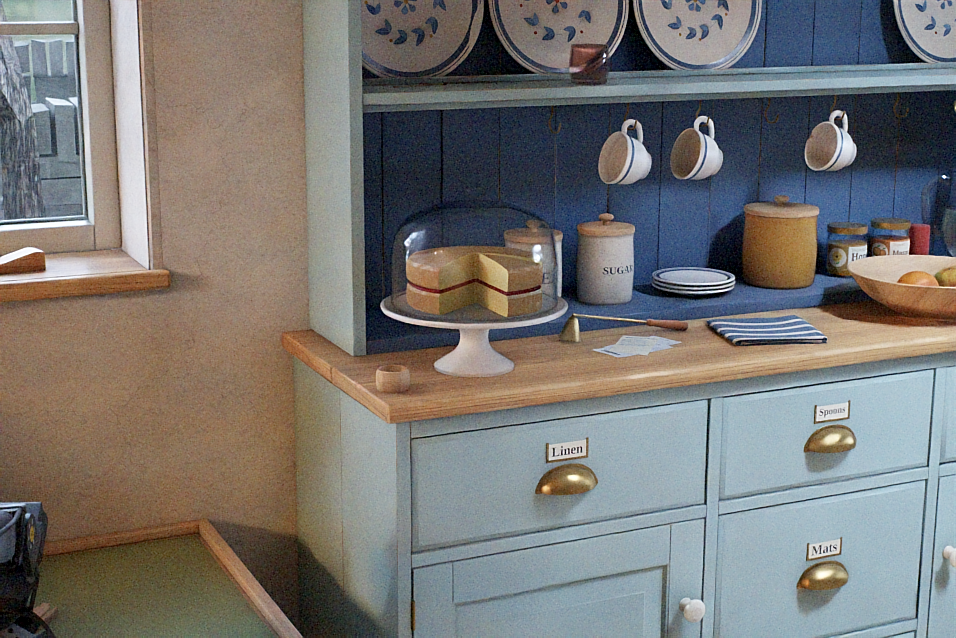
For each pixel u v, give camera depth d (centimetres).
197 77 232.7
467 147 253.1
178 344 240.1
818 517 243.2
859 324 252.5
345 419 226.9
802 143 281.9
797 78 256.8
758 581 240.7
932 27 285.8
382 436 212.9
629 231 254.2
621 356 230.5
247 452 248.9
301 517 252.2
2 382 229.7
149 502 243.6
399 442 208.3
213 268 240.0
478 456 214.1
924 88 268.5
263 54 236.3
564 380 217.3
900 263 271.9
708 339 241.9
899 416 246.1
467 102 231.6
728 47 266.5
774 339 238.2
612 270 254.1
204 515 248.1
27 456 233.7
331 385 231.4
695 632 237.4
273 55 237.0
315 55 233.2
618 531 227.2
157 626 210.4
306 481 247.8
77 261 241.8
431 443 210.5
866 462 245.1
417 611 215.2
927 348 243.0
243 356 245.2
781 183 281.8
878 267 270.1
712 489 233.0
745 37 267.4
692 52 263.9
